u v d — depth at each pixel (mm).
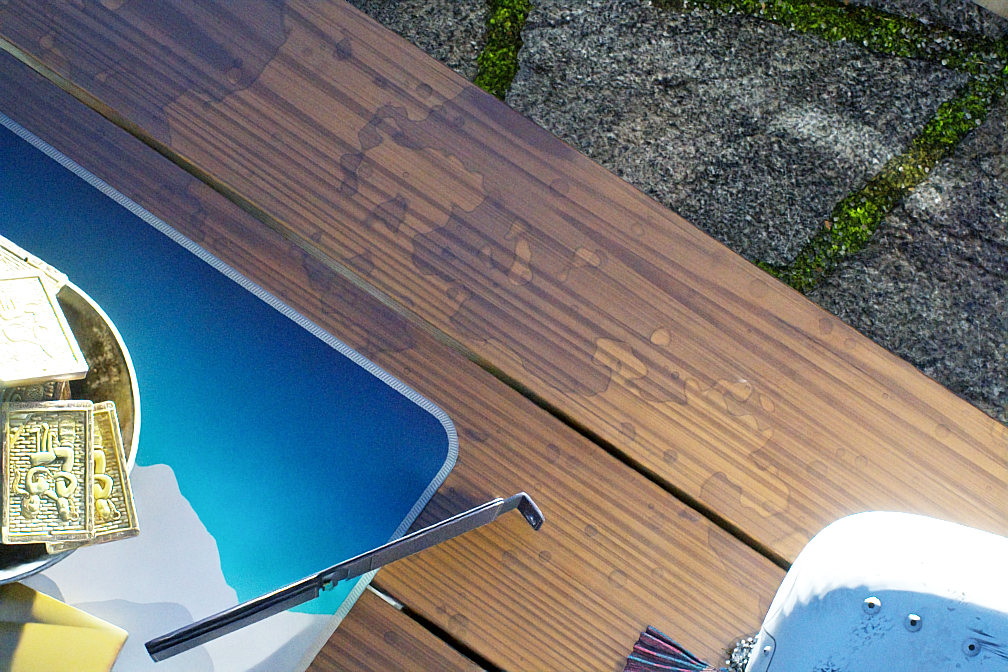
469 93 1251
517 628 1174
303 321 1216
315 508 1189
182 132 1247
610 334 1215
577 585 1179
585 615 1175
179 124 1248
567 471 1195
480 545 1185
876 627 813
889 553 824
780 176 2063
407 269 1225
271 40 1261
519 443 1200
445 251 1228
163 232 1229
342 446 1197
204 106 1251
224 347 1212
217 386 1207
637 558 1183
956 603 813
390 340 1215
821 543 841
